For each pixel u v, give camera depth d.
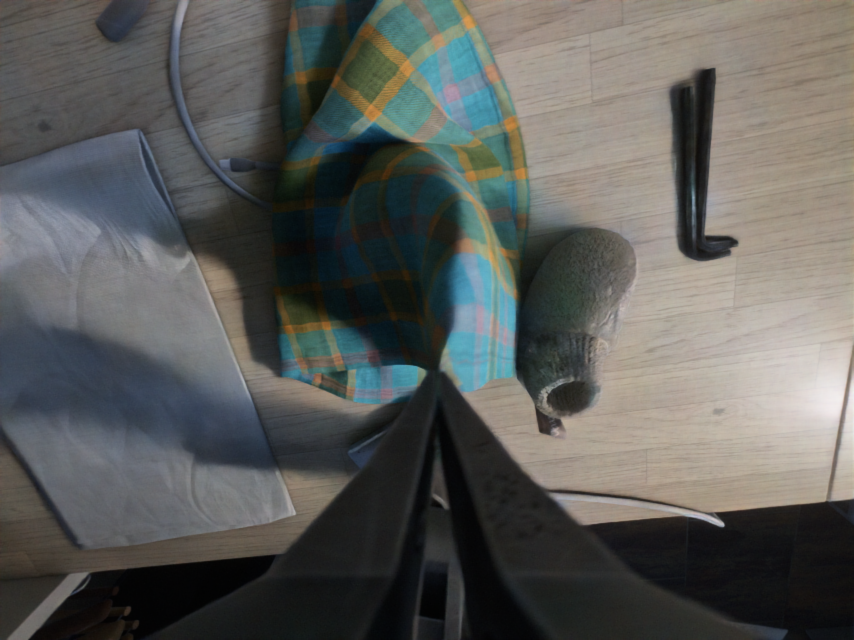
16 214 0.277
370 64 0.211
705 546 1.495
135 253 0.293
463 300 0.123
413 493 0.060
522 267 0.285
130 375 0.329
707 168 0.253
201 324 0.311
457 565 0.205
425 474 0.074
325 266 0.278
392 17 0.208
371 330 0.280
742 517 1.442
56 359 0.327
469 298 0.127
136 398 0.336
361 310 0.274
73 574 0.423
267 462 0.352
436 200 0.171
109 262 0.297
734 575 1.534
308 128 0.226
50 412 0.345
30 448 0.358
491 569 0.052
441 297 0.124
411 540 0.060
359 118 0.218
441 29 0.223
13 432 0.353
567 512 0.056
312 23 0.229
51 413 0.345
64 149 0.269
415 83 0.215
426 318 0.138
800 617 1.587
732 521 1.450
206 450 0.350
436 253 0.147
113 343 0.320
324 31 0.233
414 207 0.189
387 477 0.063
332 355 0.298
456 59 0.235
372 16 0.209
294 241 0.273
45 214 0.279
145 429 0.346
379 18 0.208
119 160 0.264
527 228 0.276
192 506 0.371
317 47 0.234
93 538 0.391
